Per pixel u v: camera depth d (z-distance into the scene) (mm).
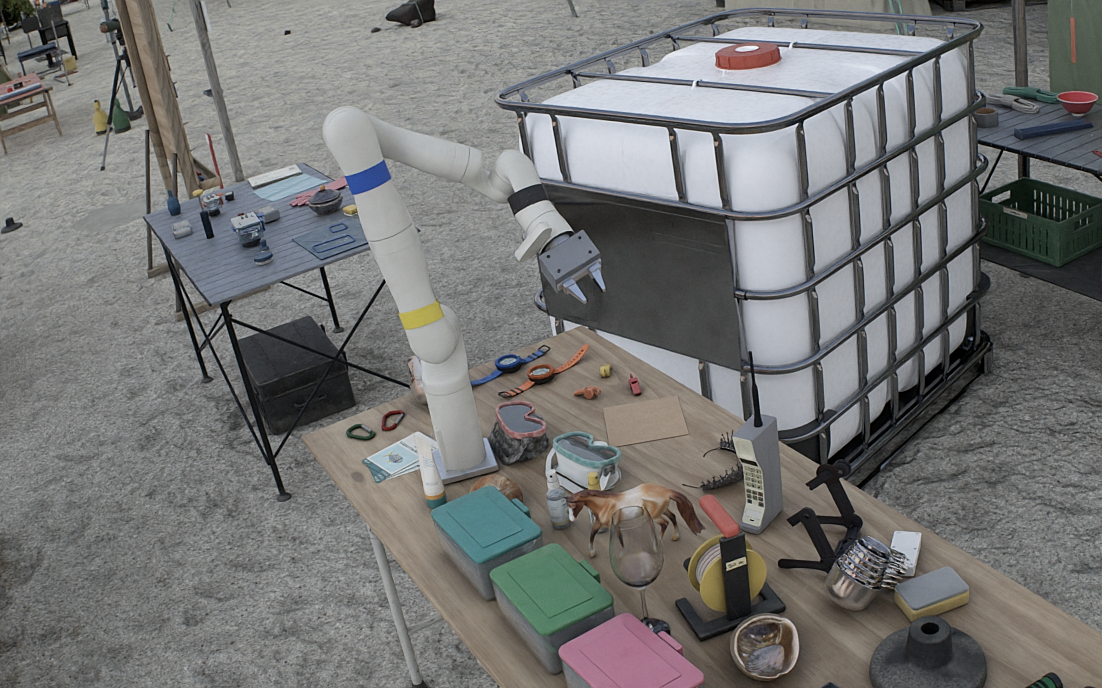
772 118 2749
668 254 2944
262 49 13098
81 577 3500
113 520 3800
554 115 3063
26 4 27113
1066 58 4006
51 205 8155
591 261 2031
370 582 3256
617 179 3019
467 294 5081
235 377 4707
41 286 6373
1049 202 3919
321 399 4158
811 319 2881
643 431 2314
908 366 3356
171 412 4507
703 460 2181
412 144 2046
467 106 8368
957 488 3163
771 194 2708
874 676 1551
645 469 2188
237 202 4322
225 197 4351
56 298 6113
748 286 2837
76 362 5185
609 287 3176
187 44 15127
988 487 3137
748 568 1719
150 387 4768
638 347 3251
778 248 2770
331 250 3584
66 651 3147
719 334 2928
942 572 1704
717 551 1724
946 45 3039
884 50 3162
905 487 3219
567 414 2434
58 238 7256
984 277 3608
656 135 2890
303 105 9540
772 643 1675
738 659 1615
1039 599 1644
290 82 10680
